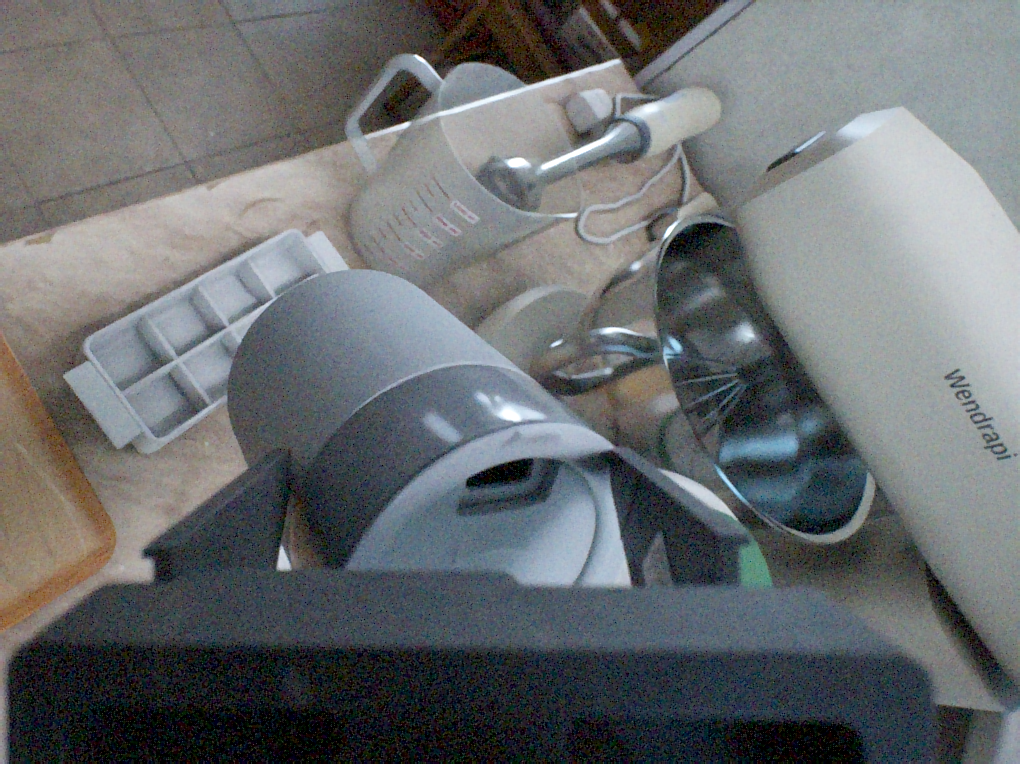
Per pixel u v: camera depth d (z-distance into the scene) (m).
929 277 0.330
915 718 0.073
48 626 0.083
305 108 1.813
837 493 0.485
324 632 0.080
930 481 0.360
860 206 0.342
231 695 0.077
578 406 0.470
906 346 0.344
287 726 0.090
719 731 0.087
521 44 1.668
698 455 0.397
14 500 0.355
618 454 0.170
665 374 0.402
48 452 0.371
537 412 0.169
